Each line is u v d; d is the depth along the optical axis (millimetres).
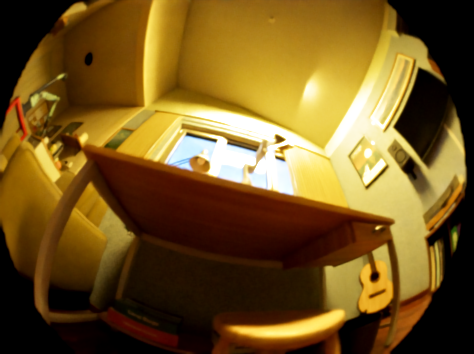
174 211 443
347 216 360
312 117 2048
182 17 1395
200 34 1736
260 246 600
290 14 1039
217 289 707
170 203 407
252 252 689
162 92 2227
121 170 324
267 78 1960
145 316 328
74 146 1033
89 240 456
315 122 2074
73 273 278
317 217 373
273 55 1658
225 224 458
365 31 596
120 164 306
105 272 547
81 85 1367
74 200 234
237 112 2320
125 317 280
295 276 833
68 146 1030
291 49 1475
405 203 635
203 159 900
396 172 805
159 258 745
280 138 844
